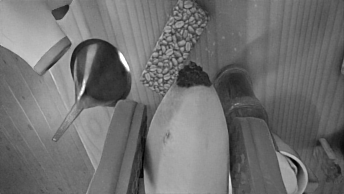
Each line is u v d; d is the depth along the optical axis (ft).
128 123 0.210
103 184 0.167
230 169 0.240
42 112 5.278
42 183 6.818
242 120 0.231
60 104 5.080
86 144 1.250
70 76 1.025
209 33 0.845
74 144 5.724
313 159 1.103
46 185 6.849
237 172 0.218
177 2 0.777
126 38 0.896
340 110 0.946
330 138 1.026
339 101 0.925
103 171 0.175
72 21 0.887
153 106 1.056
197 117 0.182
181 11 0.772
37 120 5.437
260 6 0.775
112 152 0.188
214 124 0.190
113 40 0.908
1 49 4.510
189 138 0.183
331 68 0.858
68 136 5.597
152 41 0.890
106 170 0.176
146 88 1.008
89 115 1.135
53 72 1.025
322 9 0.757
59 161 6.163
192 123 0.182
